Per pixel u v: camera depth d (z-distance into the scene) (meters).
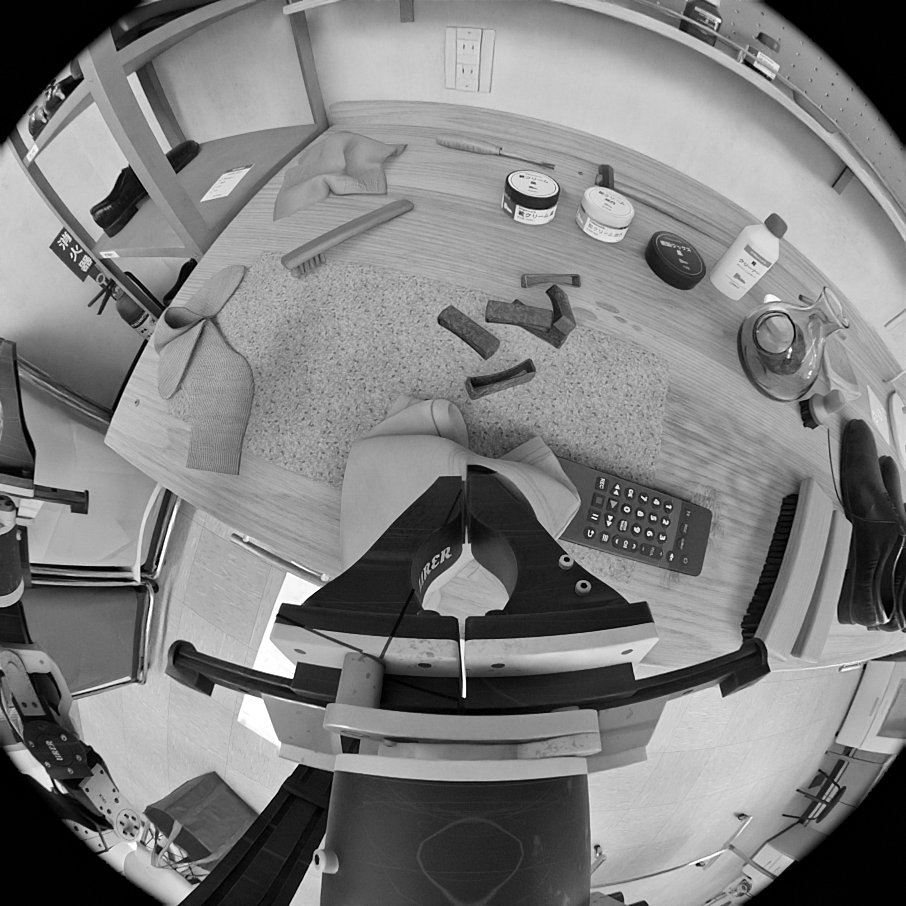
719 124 0.247
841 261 0.287
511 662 0.066
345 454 0.282
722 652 0.239
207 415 0.285
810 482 0.237
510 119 0.377
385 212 0.338
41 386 0.388
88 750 0.085
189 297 0.333
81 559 0.561
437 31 0.255
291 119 0.449
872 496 0.219
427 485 0.182
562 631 0.068
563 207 0.369
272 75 0.333
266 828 0.148
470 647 0.066
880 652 0.193
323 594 0.088
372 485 0.238
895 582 0.180
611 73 0.258
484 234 0.351
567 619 0.070
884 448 0.297
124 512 0.737
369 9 0.210
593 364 0.306
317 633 0.069
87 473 0.575
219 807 0.601
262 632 0.973
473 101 0.381
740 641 0.240
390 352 0.306
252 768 0.809
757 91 0.149
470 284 0.331
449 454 0.169
